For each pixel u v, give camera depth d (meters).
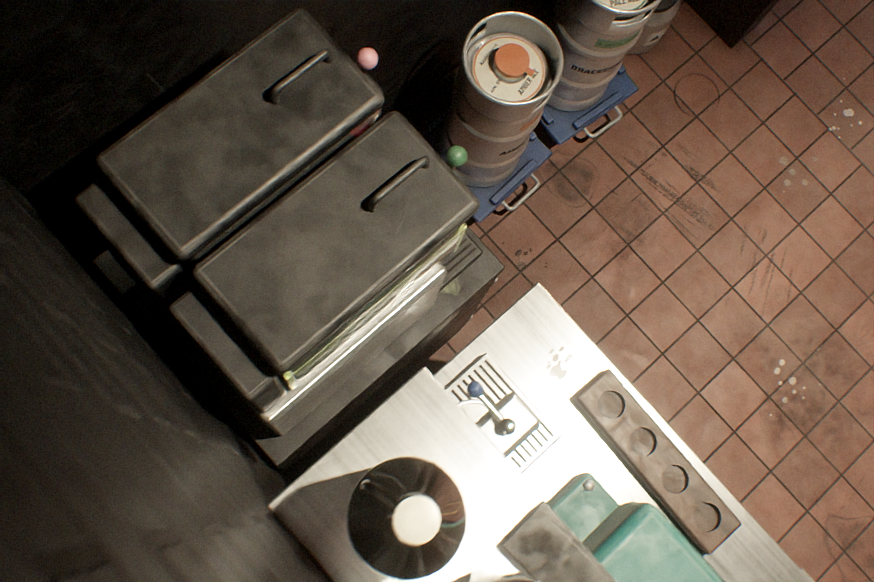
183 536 0.484
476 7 2.487
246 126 1.352
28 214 1.319
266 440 1.831
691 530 1.755
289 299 1.308
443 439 1.114
